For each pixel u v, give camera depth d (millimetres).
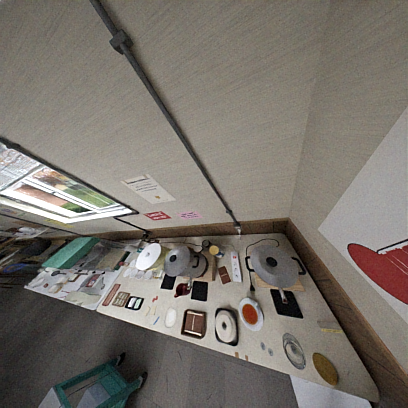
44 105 332
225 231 1061
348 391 392
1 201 950
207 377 812
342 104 213
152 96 282
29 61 261
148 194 663
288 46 217
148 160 465
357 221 263
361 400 495
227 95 282
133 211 871
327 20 192
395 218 192
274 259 475
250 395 711
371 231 239
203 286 792
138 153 441
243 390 731
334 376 413
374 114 175
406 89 139
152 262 755
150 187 608
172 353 958
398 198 179
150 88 269
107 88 290
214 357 873
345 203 278
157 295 853
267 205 660
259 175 482
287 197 586
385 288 252
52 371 1115
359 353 461
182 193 631
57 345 1286
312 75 245
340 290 432
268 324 568
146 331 1133
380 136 177
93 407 721
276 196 587
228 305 676
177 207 765
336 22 182
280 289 551
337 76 206
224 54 231
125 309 845
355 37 167
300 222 594
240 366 805
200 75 258
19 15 213
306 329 521
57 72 273
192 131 358
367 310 335
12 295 2273
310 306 572
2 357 1371
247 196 606
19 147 463
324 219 387
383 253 230
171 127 354
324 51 212
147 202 743
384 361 336
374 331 335
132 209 814
